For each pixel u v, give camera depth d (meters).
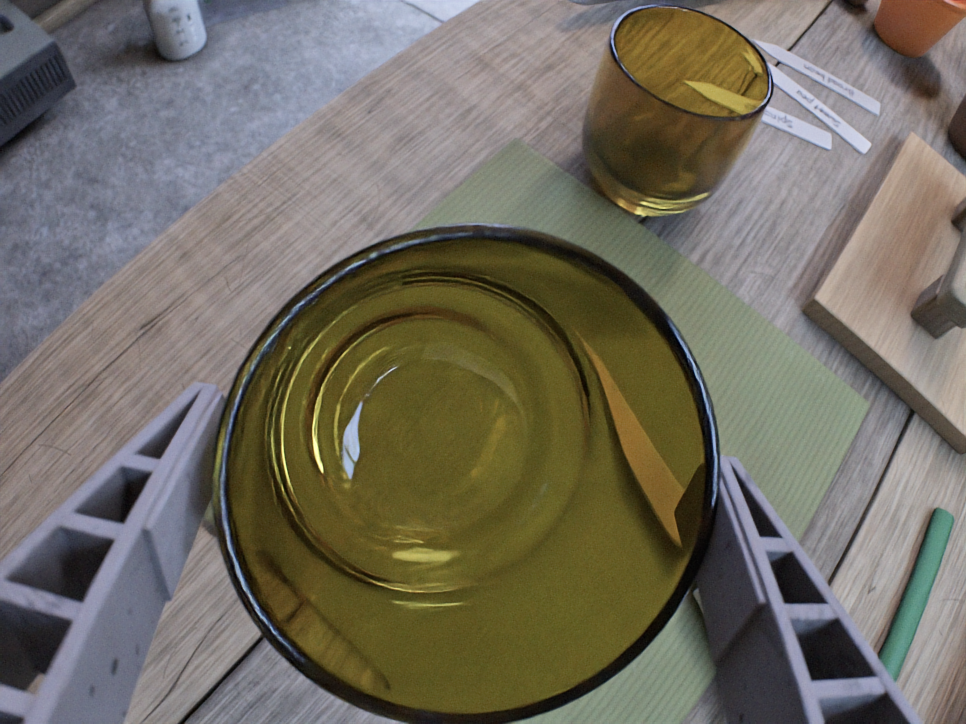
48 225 1.271
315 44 1.539
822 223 0.342
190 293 0.293
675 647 0.243
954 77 0.426
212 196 0.315
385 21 1.591
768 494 0.272
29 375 0.269
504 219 0.319
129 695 0.072
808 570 0.086
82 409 0.265
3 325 1.167
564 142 0.347
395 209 0.320
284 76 1.485
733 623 0.087
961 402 0.286
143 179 1.335
